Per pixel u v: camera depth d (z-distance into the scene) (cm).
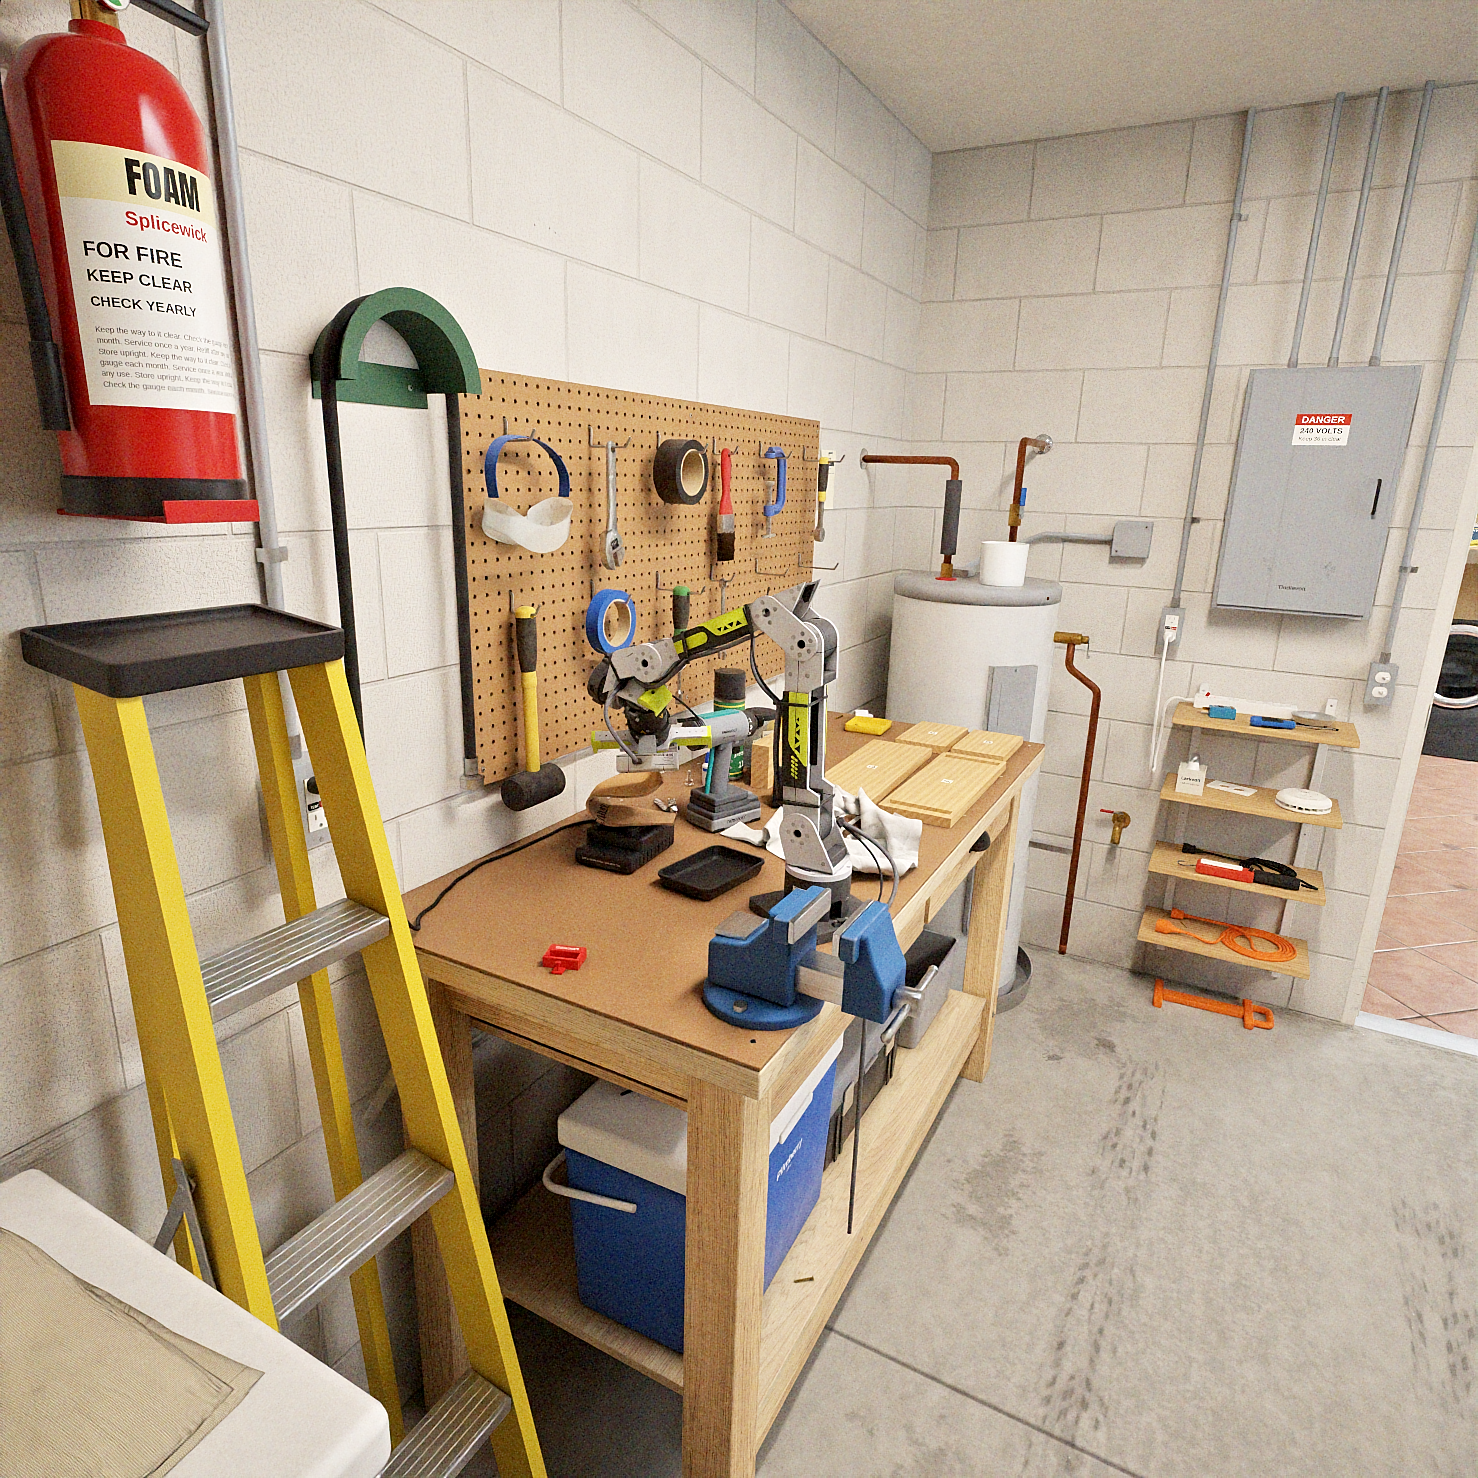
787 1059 105.9
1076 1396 160.4
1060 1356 167.7
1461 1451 153.2
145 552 98.3
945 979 228.8
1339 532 240.5
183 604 102.7
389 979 111.6
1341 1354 169.8
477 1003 129.0
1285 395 239.5
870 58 215.6
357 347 107.8
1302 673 260.6
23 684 90.3
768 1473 146.5
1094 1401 159.7
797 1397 158.8
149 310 79.7
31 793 92.4
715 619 126.3
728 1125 108.1
